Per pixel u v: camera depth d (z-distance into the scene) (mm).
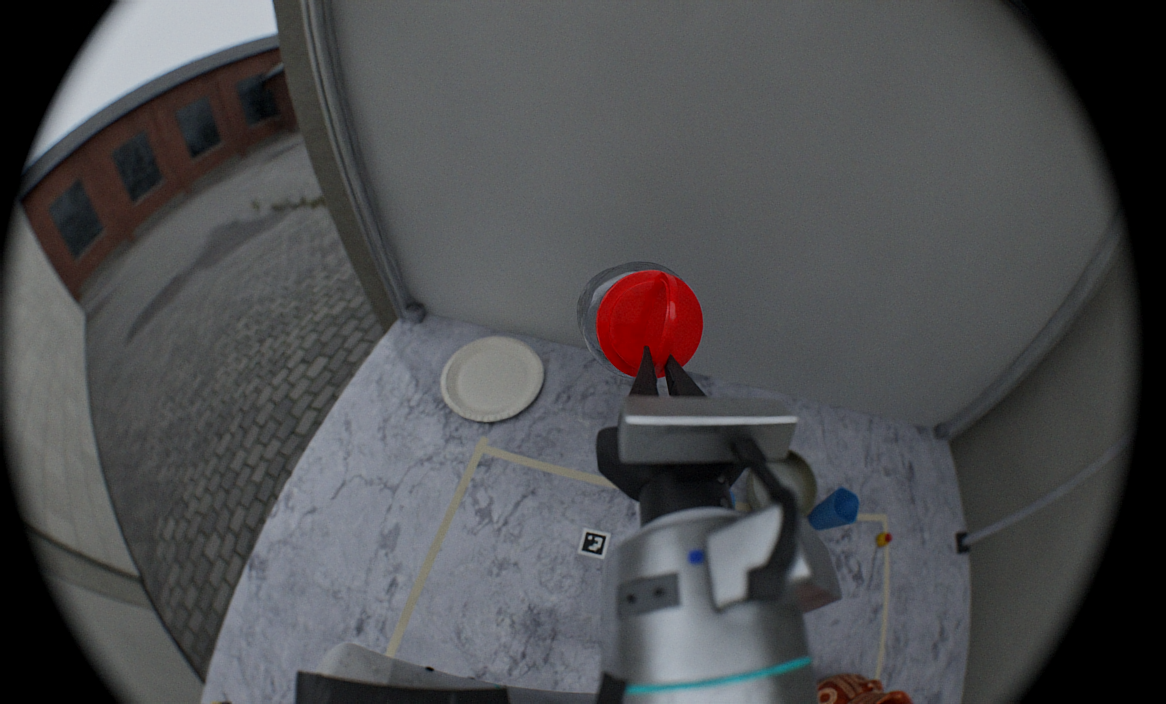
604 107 385
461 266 699
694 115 358
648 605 106
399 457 600
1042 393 283
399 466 587
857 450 587
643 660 87
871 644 300
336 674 76
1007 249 229
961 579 304
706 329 636
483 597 441
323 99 396
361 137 494
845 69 225
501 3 287
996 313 310
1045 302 208
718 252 506
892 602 343
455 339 806
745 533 101
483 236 621
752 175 392
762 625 82
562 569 478
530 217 562
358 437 622
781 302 530
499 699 98
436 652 368
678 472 165
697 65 304
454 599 434
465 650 377
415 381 722
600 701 85
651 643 91
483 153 485
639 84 347
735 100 322
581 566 482
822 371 610
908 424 614
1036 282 209
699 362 711
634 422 145
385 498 542
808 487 502
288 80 433
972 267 297
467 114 434
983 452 486
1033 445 285
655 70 326
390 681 89
